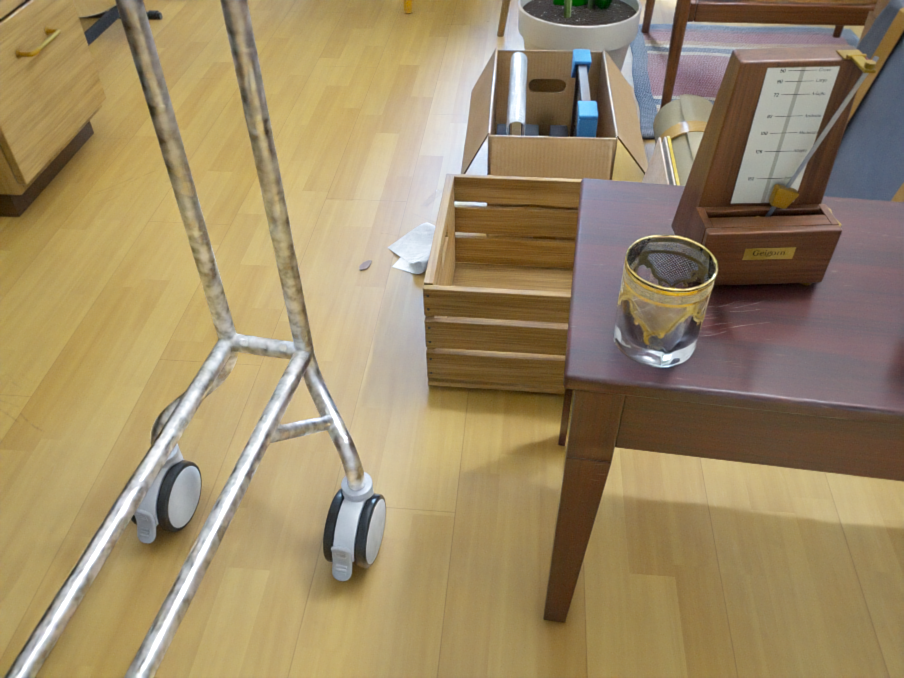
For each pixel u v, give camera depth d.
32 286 1.593
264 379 1.391
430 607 1.067
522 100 1.574
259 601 1.076
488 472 1.234
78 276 1.616
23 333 1.488
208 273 0.984
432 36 2.516
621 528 1.155
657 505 1.184
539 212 1.484
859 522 1.158
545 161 1.503
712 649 1.019
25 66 1.674
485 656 1.016
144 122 2.109
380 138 2.028
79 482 1.229
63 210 1.798
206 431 1.303
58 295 1.571
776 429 0.731
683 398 0.701
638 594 1.077
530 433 1.291
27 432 1.306
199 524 1.169
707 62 2.332
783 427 0.728
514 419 1.314
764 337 0.742
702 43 2.435
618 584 1.089
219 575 1.106
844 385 0.694
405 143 2.007
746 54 0.686
